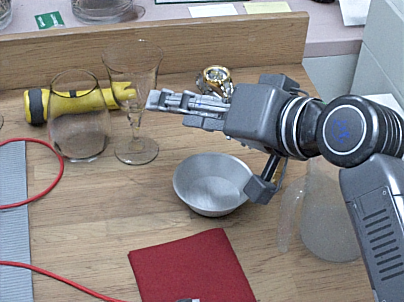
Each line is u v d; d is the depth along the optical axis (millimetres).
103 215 781
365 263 514
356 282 719
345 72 1270
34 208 783
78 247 740
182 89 991
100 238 753
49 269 712
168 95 701
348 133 531
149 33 956
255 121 596
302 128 576
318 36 1212
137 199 805
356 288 713
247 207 804
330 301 698
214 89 995
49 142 880
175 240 749
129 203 799
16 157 847
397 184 505
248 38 1003
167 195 814
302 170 862
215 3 1293
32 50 929
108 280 706
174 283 702
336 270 732
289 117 588
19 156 849
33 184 816
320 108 568
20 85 969
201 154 829
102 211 786
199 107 660
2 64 933
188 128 918
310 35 1213
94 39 941
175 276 709
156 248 738
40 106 875
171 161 863
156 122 925
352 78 1286
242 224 782
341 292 708
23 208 776
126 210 790
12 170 827
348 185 533
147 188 821
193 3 1288
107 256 732
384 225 503
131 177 835
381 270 499
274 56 1041
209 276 712
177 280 705
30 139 875
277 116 599
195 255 734
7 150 857
